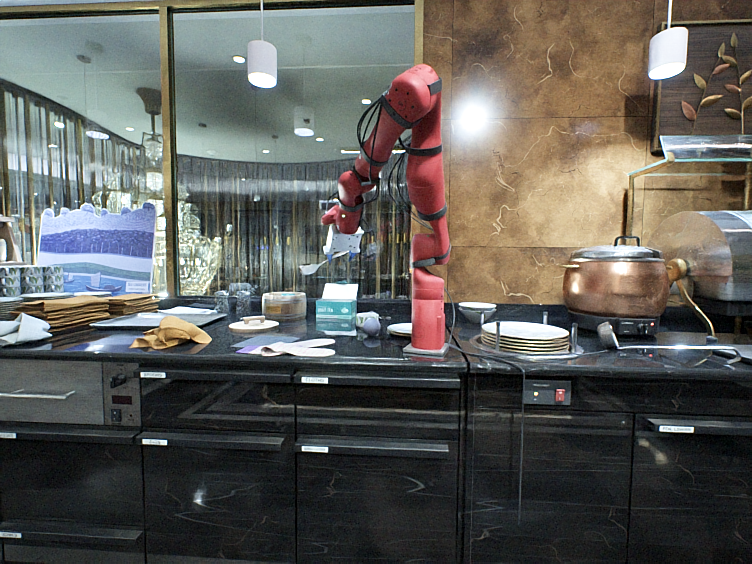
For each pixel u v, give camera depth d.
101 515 1.052
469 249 1.742
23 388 1.044
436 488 0.981
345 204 1.033
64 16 1.814
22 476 1.061
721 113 1.613
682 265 1.336
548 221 1.710
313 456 0.998
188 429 1.019
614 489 0.949
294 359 0.961
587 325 1.320
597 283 1.267
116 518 1.050
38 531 1.041
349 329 1.353
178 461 1.026
